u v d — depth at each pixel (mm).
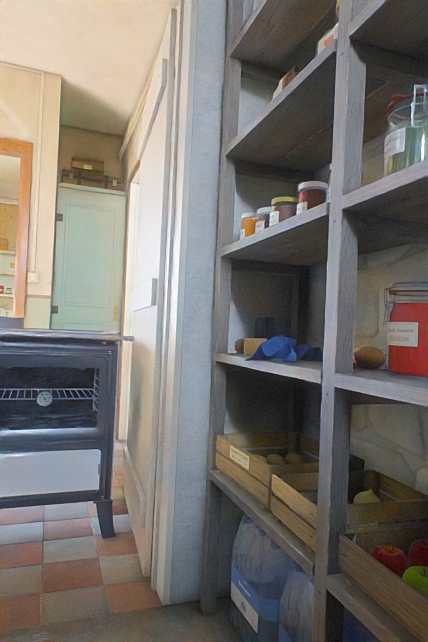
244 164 1537
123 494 2521
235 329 1613
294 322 1614
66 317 3712
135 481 1906
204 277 1576
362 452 1322
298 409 1600
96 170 4025
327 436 892
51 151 3307
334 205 909
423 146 810
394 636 705
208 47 1582
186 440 1555
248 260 1542
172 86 1706
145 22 2719
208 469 1514
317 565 904
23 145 3234
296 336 1599
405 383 729
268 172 1566
